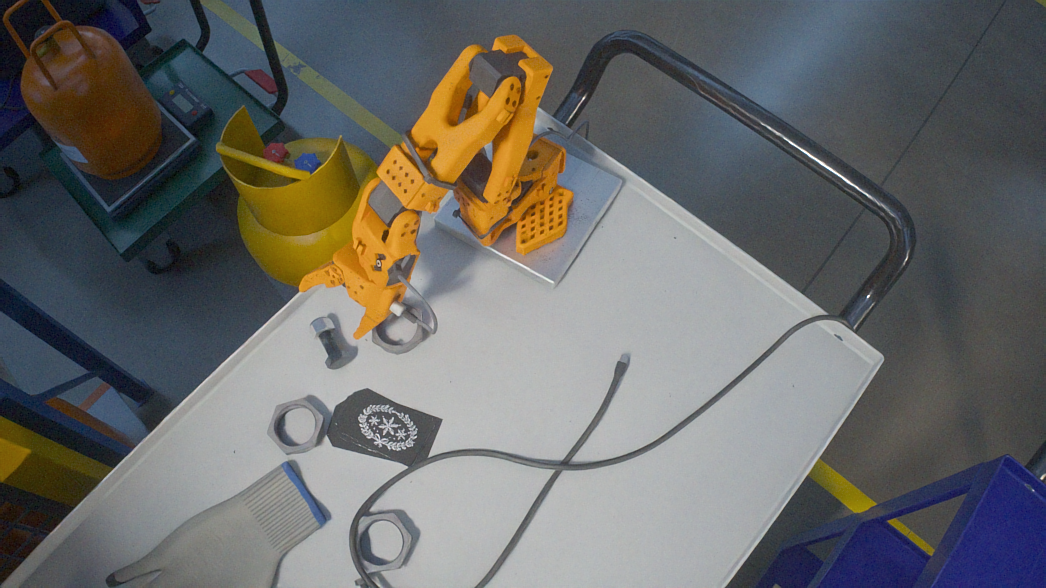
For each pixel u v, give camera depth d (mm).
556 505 646
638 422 680
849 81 1996
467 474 658
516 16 2090
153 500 641
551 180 729
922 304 1684
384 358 707
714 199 1810
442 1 2119
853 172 683
